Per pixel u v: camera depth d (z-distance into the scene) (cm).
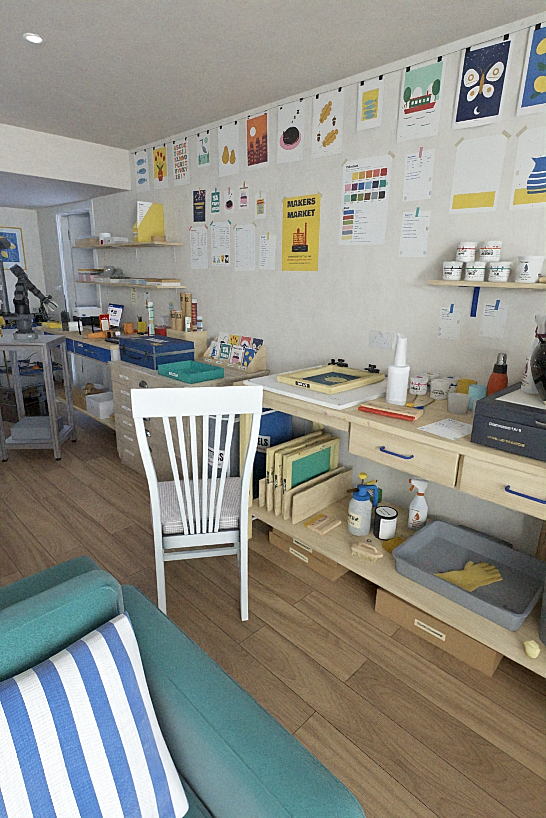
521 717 156.0
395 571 199.1
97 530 261.9
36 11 178.7
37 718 75.7
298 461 243.9
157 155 356.2
